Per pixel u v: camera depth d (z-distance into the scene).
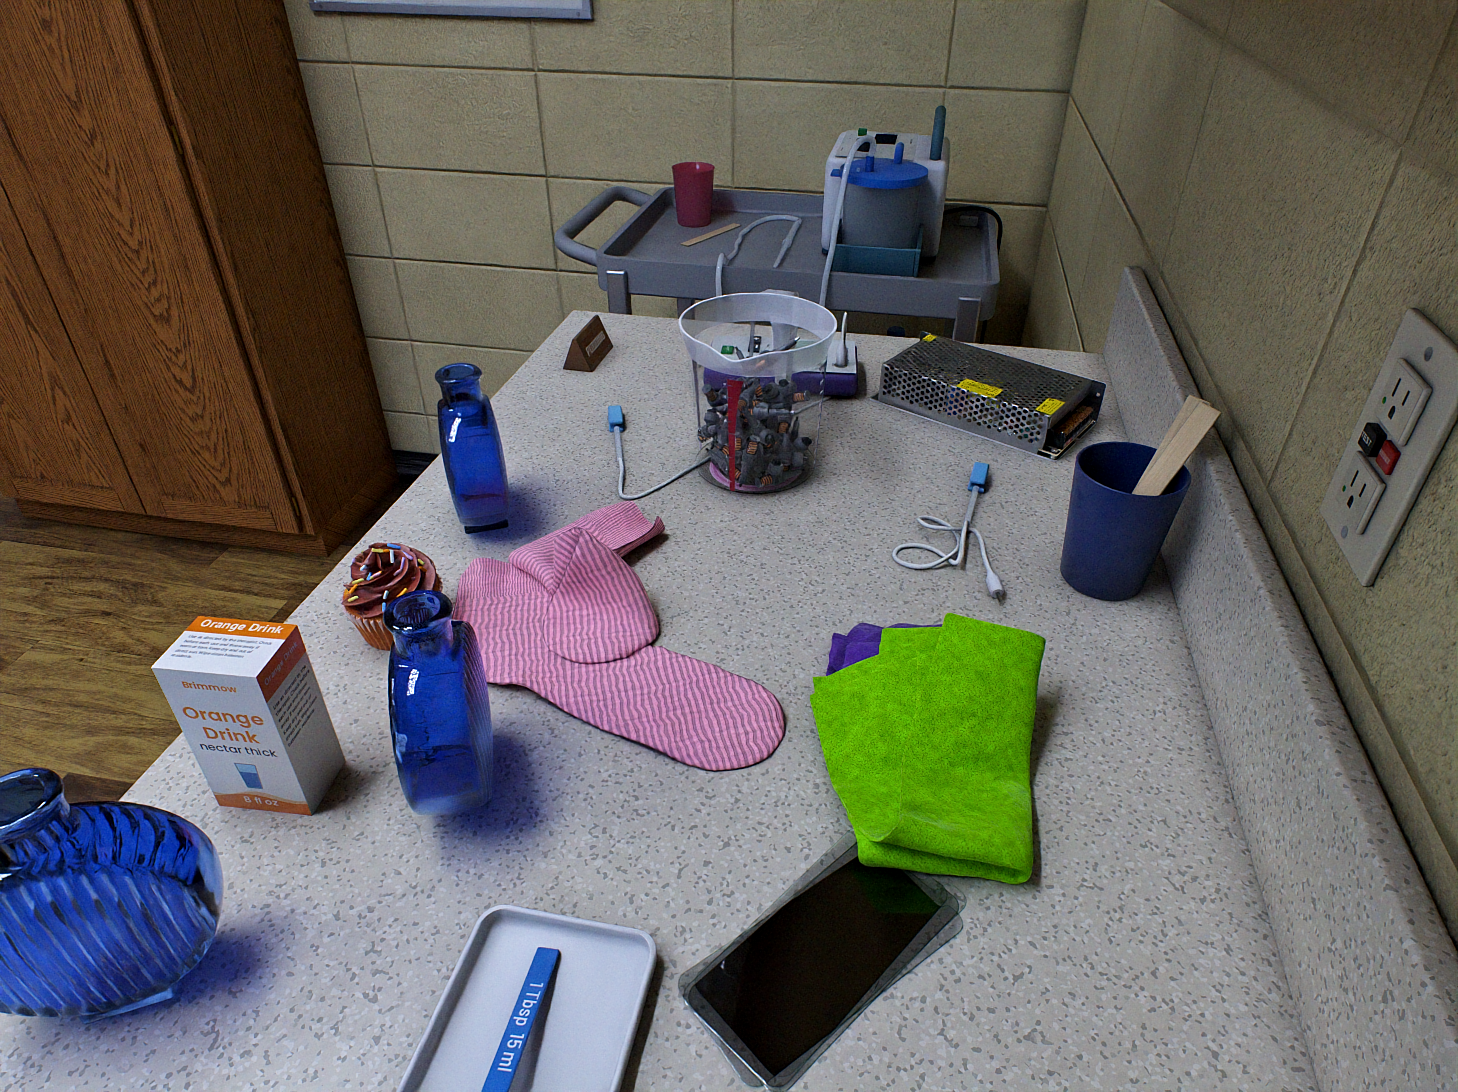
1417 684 0.399
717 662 0.619
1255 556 0.550
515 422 0.892
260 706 0.466
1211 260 0.751
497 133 1.949
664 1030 0.420
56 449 2.180
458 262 2.136
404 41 1.879
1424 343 0.416
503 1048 0.397
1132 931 0.461
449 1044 0.411
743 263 1.495
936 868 0.479
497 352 2.252
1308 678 0.465
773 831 0.508
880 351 1.034
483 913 0.454
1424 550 0.405
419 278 2.179
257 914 0.466
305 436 2.114
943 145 1.500
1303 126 0.596
